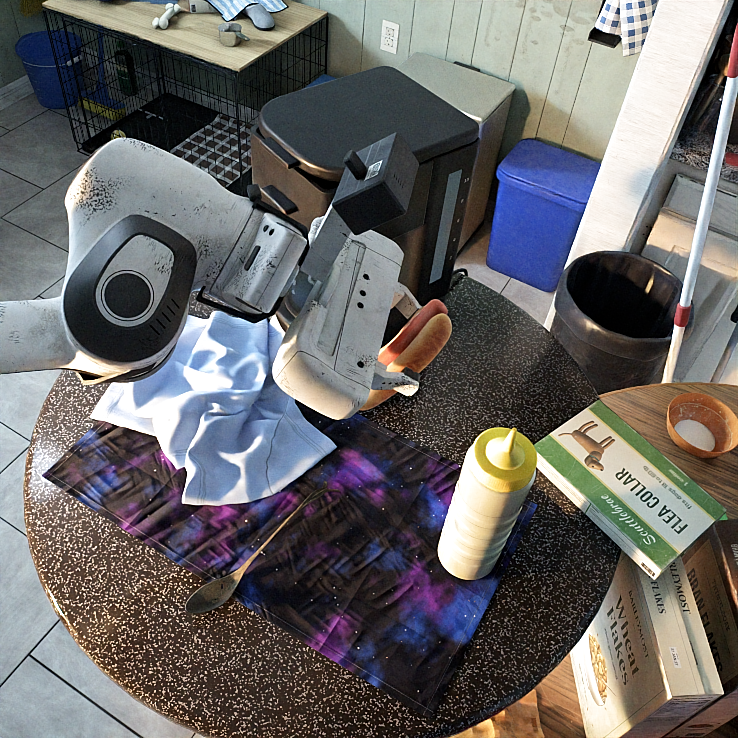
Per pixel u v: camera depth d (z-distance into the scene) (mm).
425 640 777
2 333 602
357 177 514
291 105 865
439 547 831
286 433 931
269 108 857
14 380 2300
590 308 2057
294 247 535
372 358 600
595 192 1902
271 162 854
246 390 939
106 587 790
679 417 1385
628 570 895
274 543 839
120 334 525
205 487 870
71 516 842
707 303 2048
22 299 2537
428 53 2678
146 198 547
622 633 904
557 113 2574
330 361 575
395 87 912
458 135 850
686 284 1621
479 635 786
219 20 2638
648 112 1694
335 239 564
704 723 959
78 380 975
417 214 894
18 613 1814
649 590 851
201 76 3327
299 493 885
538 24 2401
